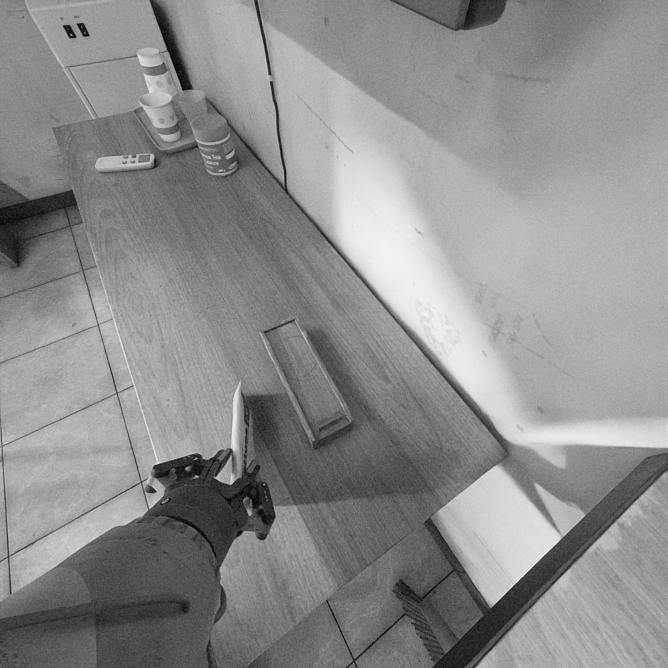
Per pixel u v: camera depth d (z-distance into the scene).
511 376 0.396
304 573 0.375
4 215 1.789
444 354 0.507
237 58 0.684
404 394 0.496
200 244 0.662
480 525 0.692
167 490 0.290
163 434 0.458
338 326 0.561
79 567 0.162
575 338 0.297
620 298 0.249
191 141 0.864
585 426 0.333
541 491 0.448
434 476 0.434
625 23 0.186
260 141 0.793
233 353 0.529
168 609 0.160
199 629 0.175
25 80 1.489
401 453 0.450
